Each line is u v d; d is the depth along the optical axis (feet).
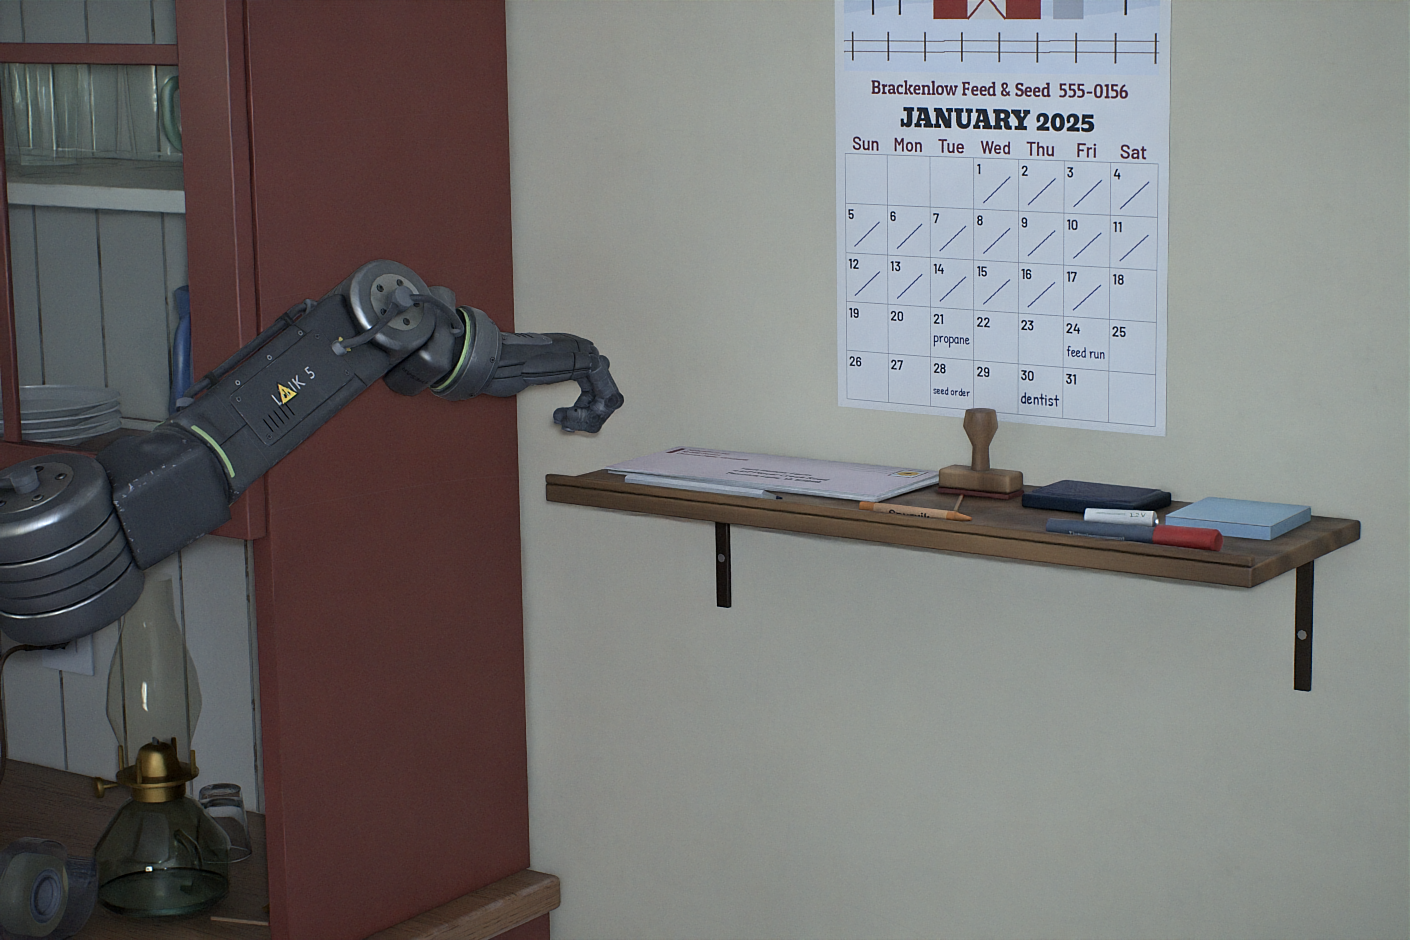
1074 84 6.778
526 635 8.037
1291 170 6.501
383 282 6.292
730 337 7.473
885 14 7.046
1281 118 6.496
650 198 7.552
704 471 7.180
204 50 6.897
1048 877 7.167
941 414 7.133
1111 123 6.738
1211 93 6.585
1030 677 7.109
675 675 7.753
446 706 7.733
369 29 7.242
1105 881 7.073
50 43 7.217
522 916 7.904
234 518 7.087
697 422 7.578
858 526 6.620
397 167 7.375
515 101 7.762
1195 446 6.748
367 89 7.256
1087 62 6.749
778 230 7.334
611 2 7.526
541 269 7.801
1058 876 7.149
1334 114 6.421
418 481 7.555
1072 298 6.870
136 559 5.780
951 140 6.994
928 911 7.393
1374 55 6.346
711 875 7.786
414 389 6.433
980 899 7.294
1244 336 6.632
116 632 8.889
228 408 5.956
